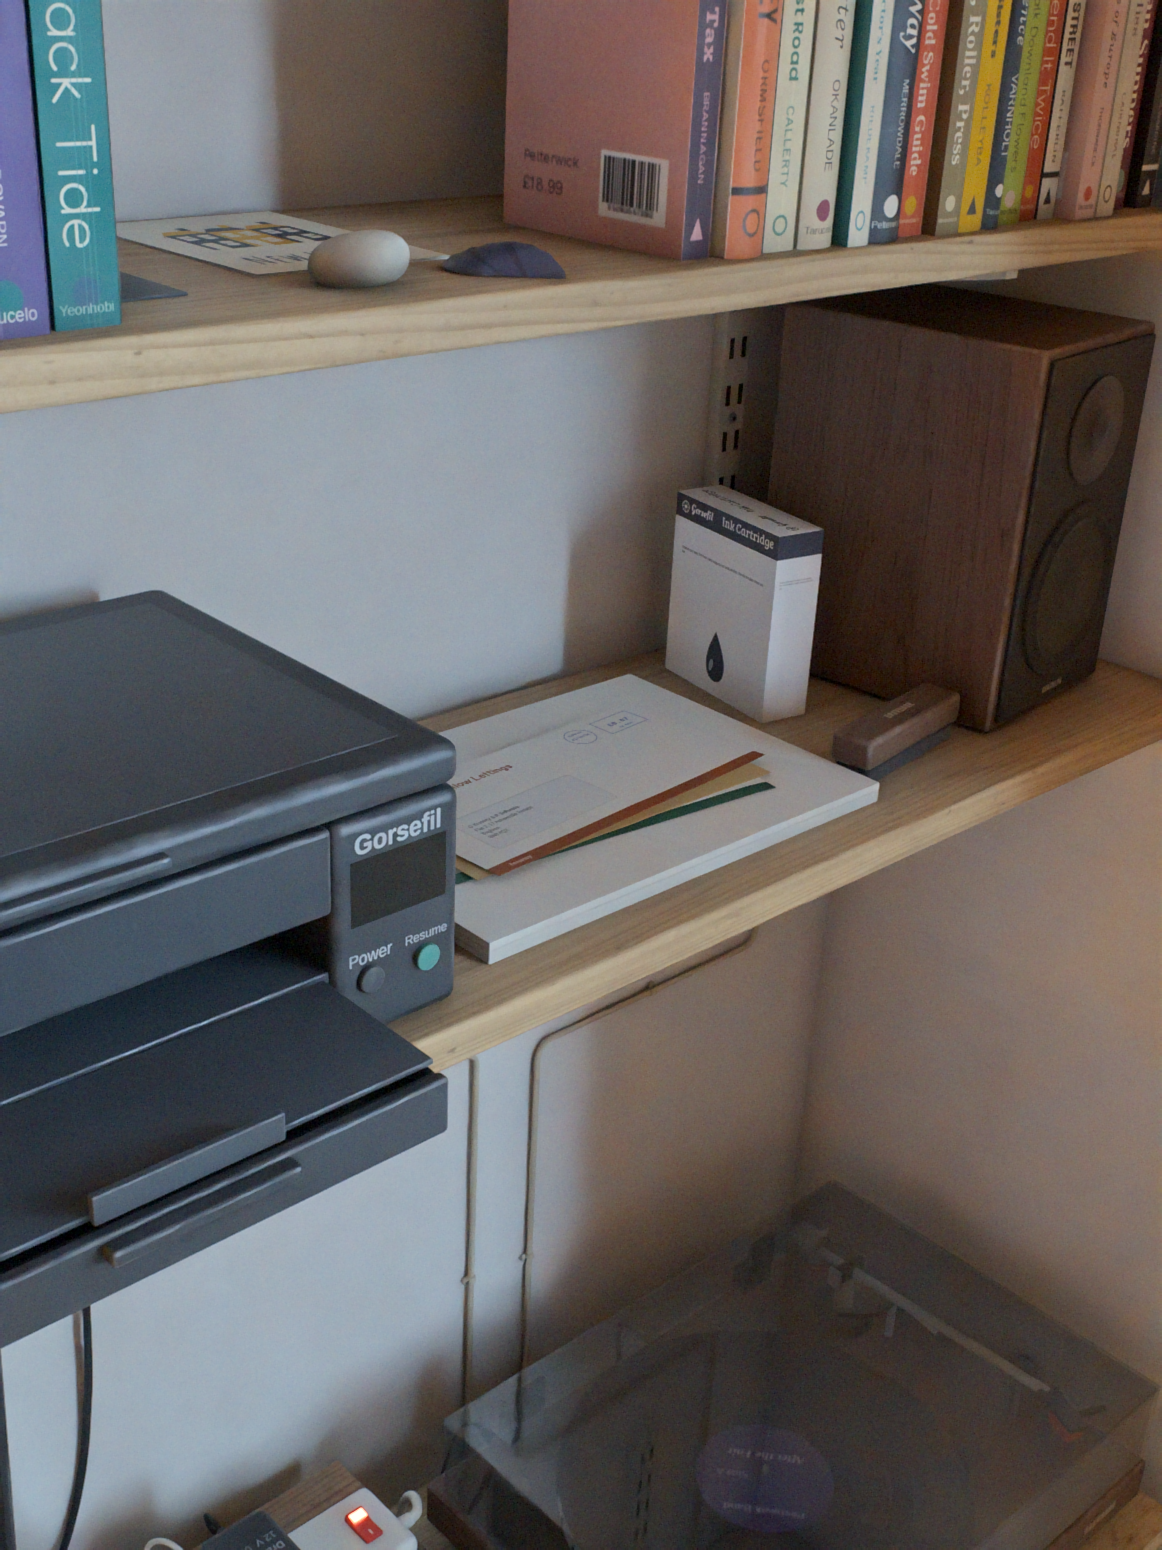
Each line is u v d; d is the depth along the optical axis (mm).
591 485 1183
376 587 1089
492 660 1177
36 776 726
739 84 821
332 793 737
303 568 1046
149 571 976
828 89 862
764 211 861
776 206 871
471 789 1005
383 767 754
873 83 875
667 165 836
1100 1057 1383
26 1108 682
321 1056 721
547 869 933
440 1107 724
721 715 1128
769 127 841
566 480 1166
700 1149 1553
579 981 868
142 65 875
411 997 812
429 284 762
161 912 698
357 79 959
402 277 774
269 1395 1279
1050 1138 1441
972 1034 1474
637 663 1235
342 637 1084
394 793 761
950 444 1098
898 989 1522
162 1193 642
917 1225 1579
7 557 916
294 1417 1307
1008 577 1099
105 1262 630
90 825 689
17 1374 1111
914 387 1103
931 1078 1521
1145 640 1259
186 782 726
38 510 919
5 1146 661
